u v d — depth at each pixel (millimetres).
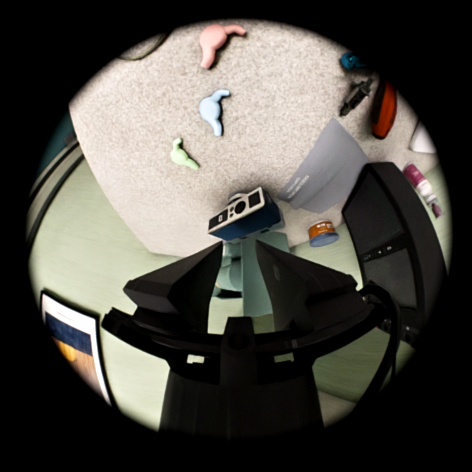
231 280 325
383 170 75
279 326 58
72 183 313
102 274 340
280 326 56
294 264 51
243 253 235
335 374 134
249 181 156
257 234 193
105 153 76
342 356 153
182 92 52
